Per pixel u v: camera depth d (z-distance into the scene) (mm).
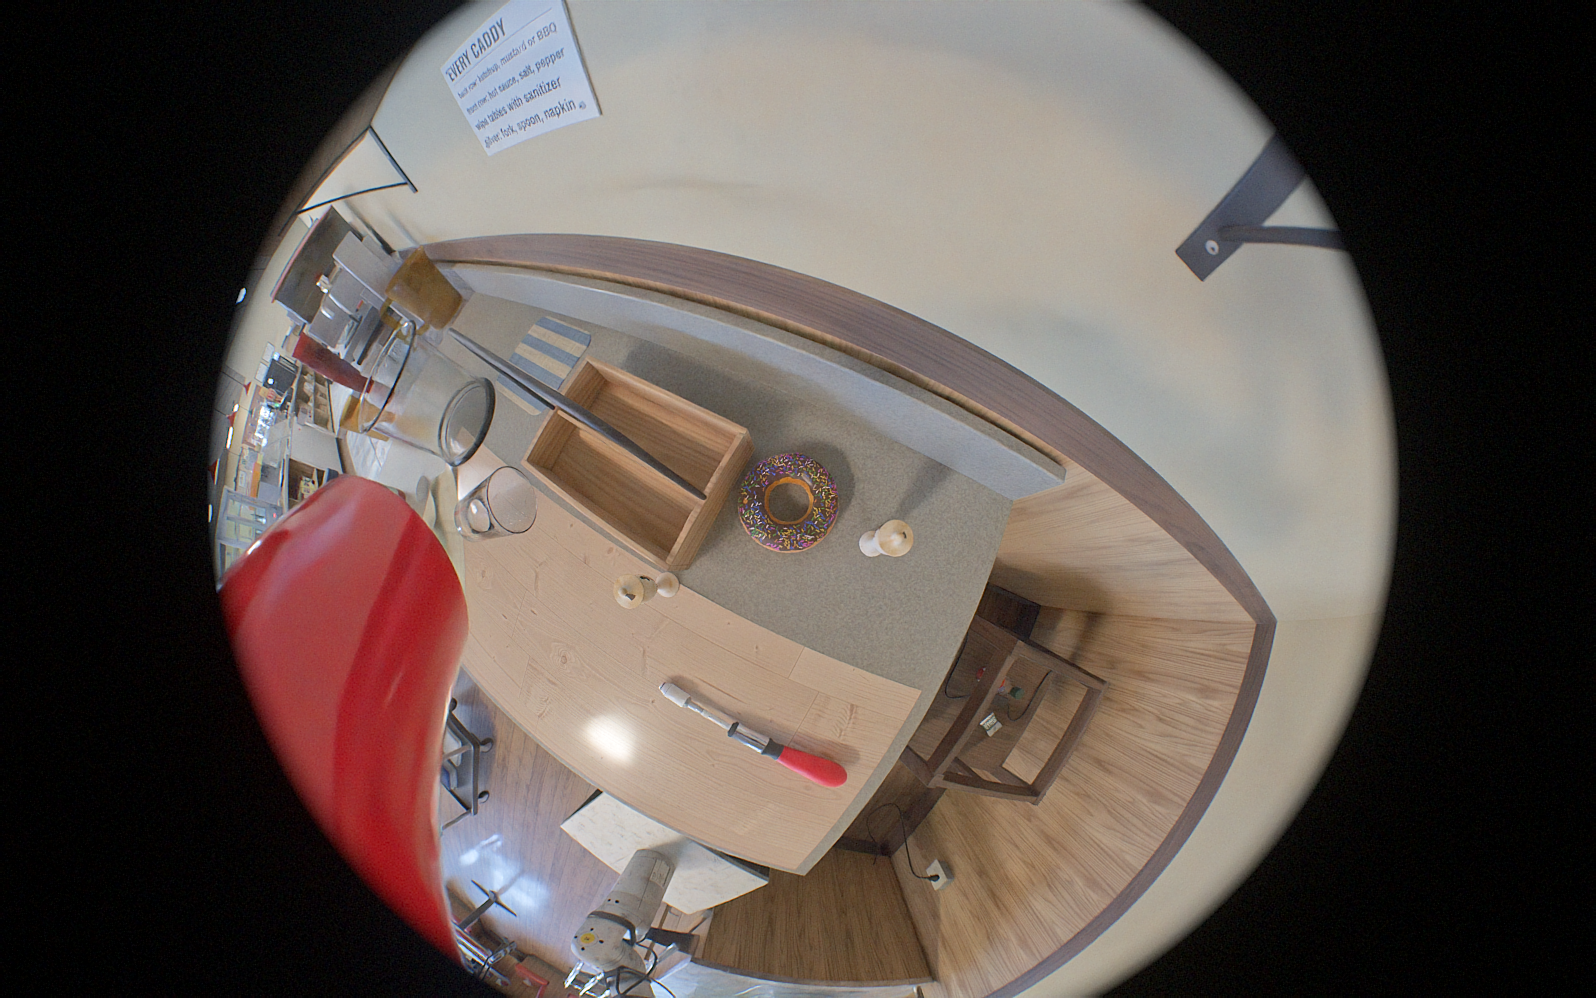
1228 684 223
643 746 304
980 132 84
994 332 206
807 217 184
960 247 157
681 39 58
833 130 114
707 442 378
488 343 429
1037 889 271
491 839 725
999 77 51
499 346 426
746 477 349
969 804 762
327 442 1090
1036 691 677
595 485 366
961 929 294
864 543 357
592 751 297
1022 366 220
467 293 471
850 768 305
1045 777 454
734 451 320
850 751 310
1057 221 106
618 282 345
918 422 324
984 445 299
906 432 355
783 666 333
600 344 418
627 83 87
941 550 363
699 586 351
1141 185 56
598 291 325
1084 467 270
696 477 369
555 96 82
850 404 356
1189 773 186
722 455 375
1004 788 458
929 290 202
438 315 463
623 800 282
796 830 281
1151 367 139
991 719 666
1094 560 466
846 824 284
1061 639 888
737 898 479
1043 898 230
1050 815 457
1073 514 375
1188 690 327
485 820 779
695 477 369
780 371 354
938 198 133
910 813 980
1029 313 173
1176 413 149
